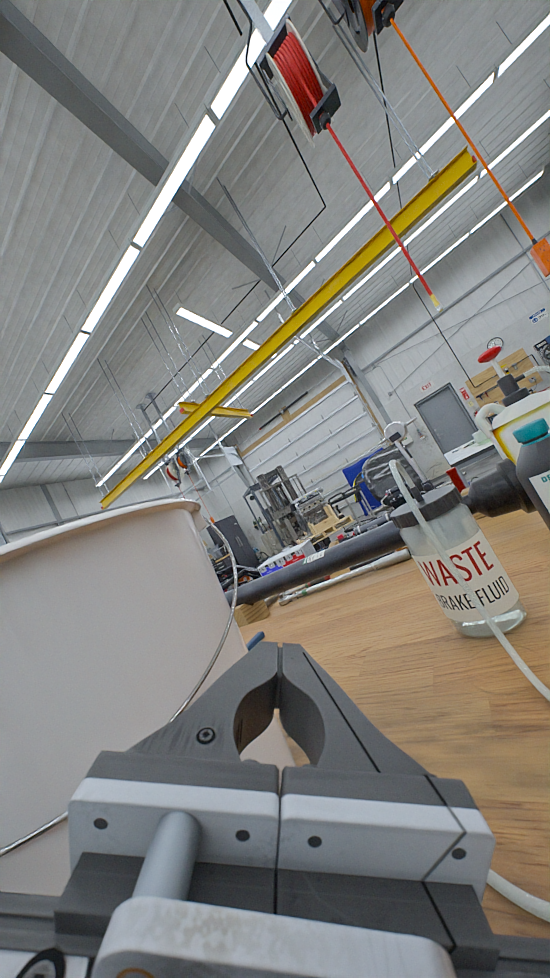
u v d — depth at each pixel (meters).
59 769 0.147
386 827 0.059
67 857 0.143
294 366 8.273
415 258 6.368
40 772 0.144
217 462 11.093
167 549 0.217
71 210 2.824
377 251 2.661
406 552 0.783
